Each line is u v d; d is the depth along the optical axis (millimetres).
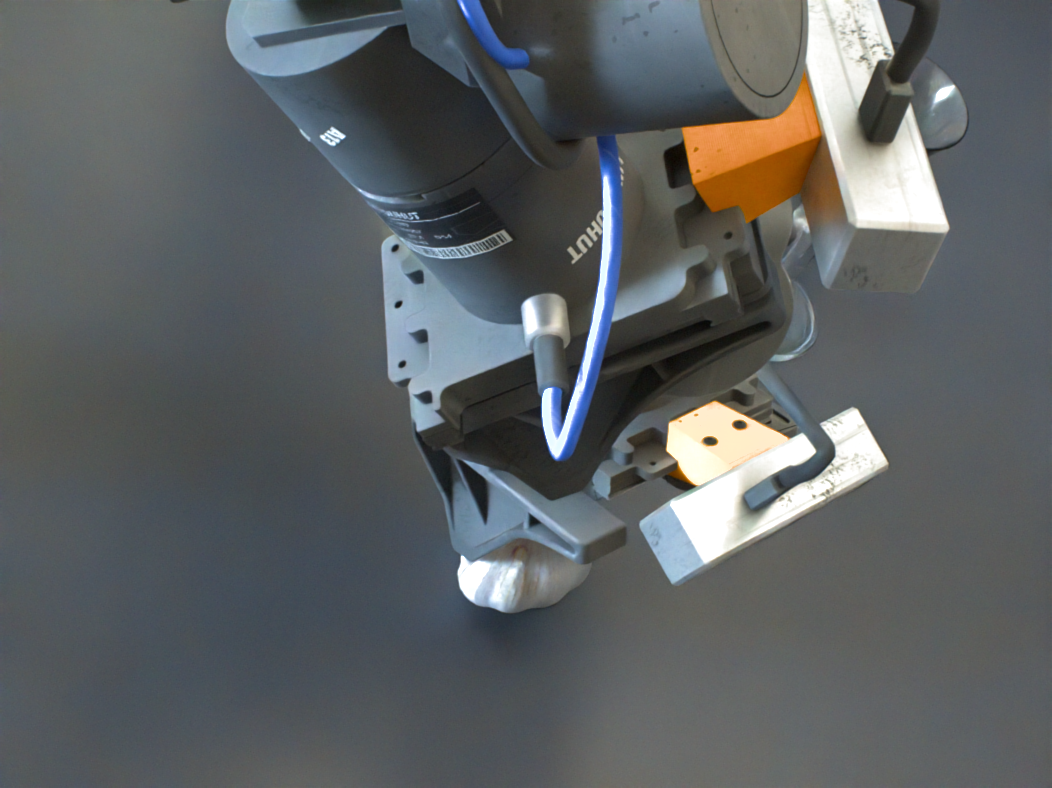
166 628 731
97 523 747
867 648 839
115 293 815
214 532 763
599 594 809
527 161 434
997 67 1129
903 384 942
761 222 561
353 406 823
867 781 797
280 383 817
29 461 753
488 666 770
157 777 693
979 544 897
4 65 869
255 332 828
